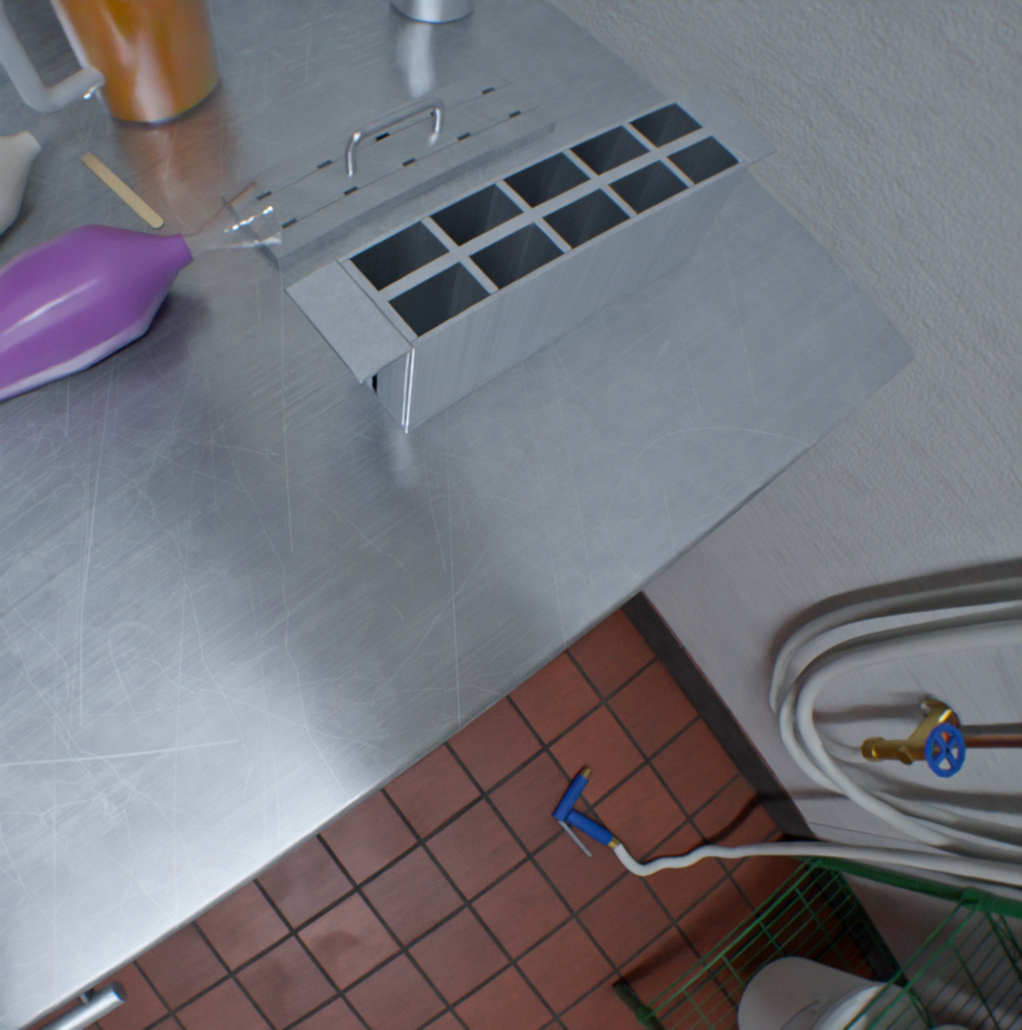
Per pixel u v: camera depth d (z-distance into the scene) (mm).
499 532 402
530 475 410
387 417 414
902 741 671
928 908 900
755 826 1245
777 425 423
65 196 443
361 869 1213
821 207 461
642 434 417
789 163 459
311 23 485
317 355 421
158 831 364
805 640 787
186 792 369
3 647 380
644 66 506
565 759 1261
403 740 378
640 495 410
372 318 316
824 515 688
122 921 354
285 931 1187
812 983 887
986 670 579
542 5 500
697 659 1182
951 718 656
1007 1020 815
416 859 1220
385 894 1206
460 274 333
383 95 468
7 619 384
